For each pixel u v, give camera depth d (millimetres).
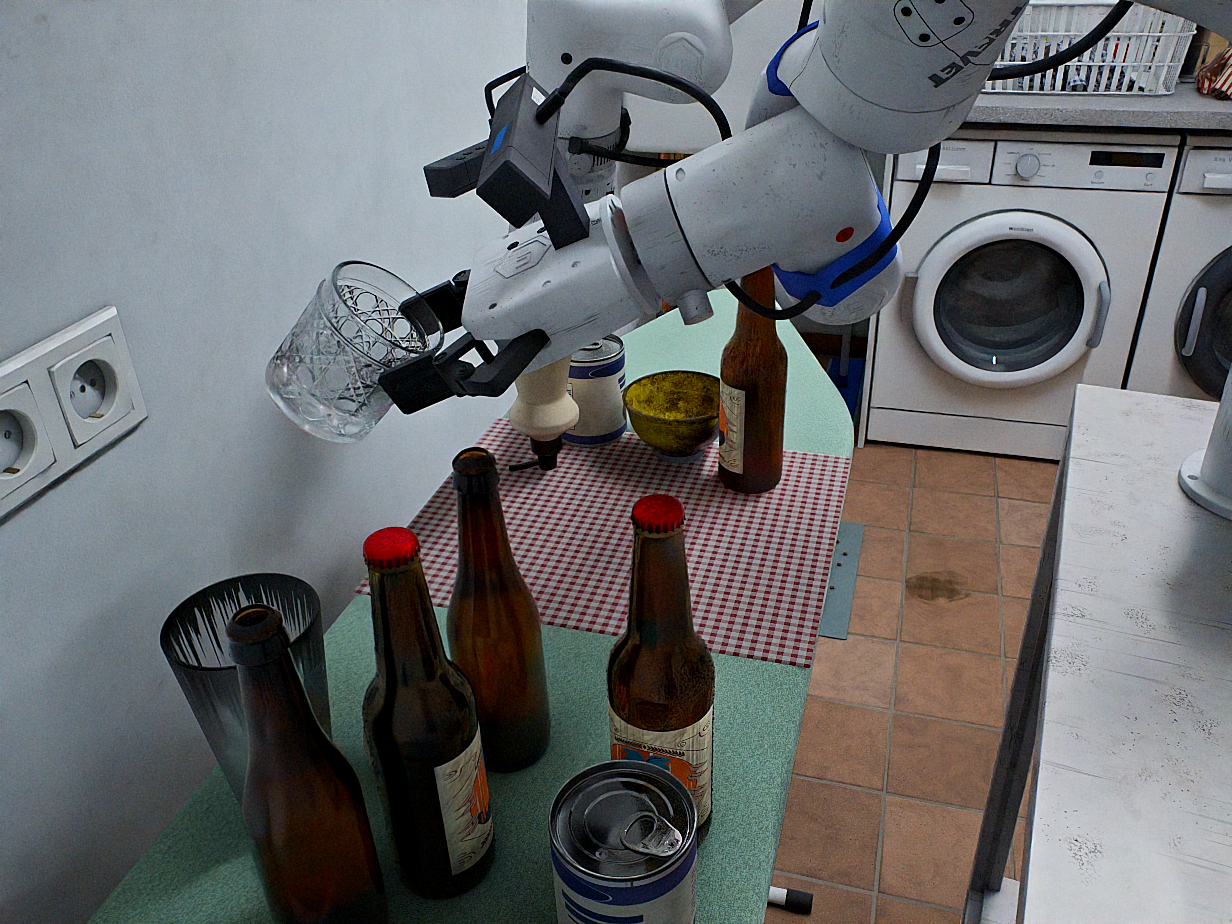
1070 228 2363
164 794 775
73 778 683
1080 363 2532
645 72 567
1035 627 1193
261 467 845
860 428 2766
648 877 493
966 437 2716
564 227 587
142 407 693
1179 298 2392
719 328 1312
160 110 688
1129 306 2432
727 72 732
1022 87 2395
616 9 716
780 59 561
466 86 1128
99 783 707
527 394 960
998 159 2348
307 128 852
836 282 592
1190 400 1036
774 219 555
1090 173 2309
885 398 2724
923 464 2710
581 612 822
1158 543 826
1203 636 728
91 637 684
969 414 2680
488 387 575
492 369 579
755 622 805
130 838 744
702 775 588
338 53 882
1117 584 782
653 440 992
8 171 580
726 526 922
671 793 540
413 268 1059
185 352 740
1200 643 722
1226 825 588
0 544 604
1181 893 551
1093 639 729
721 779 669
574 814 531
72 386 643
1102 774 623
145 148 679
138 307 690
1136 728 654
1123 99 2271
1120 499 884
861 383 3110
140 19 662
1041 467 2679
